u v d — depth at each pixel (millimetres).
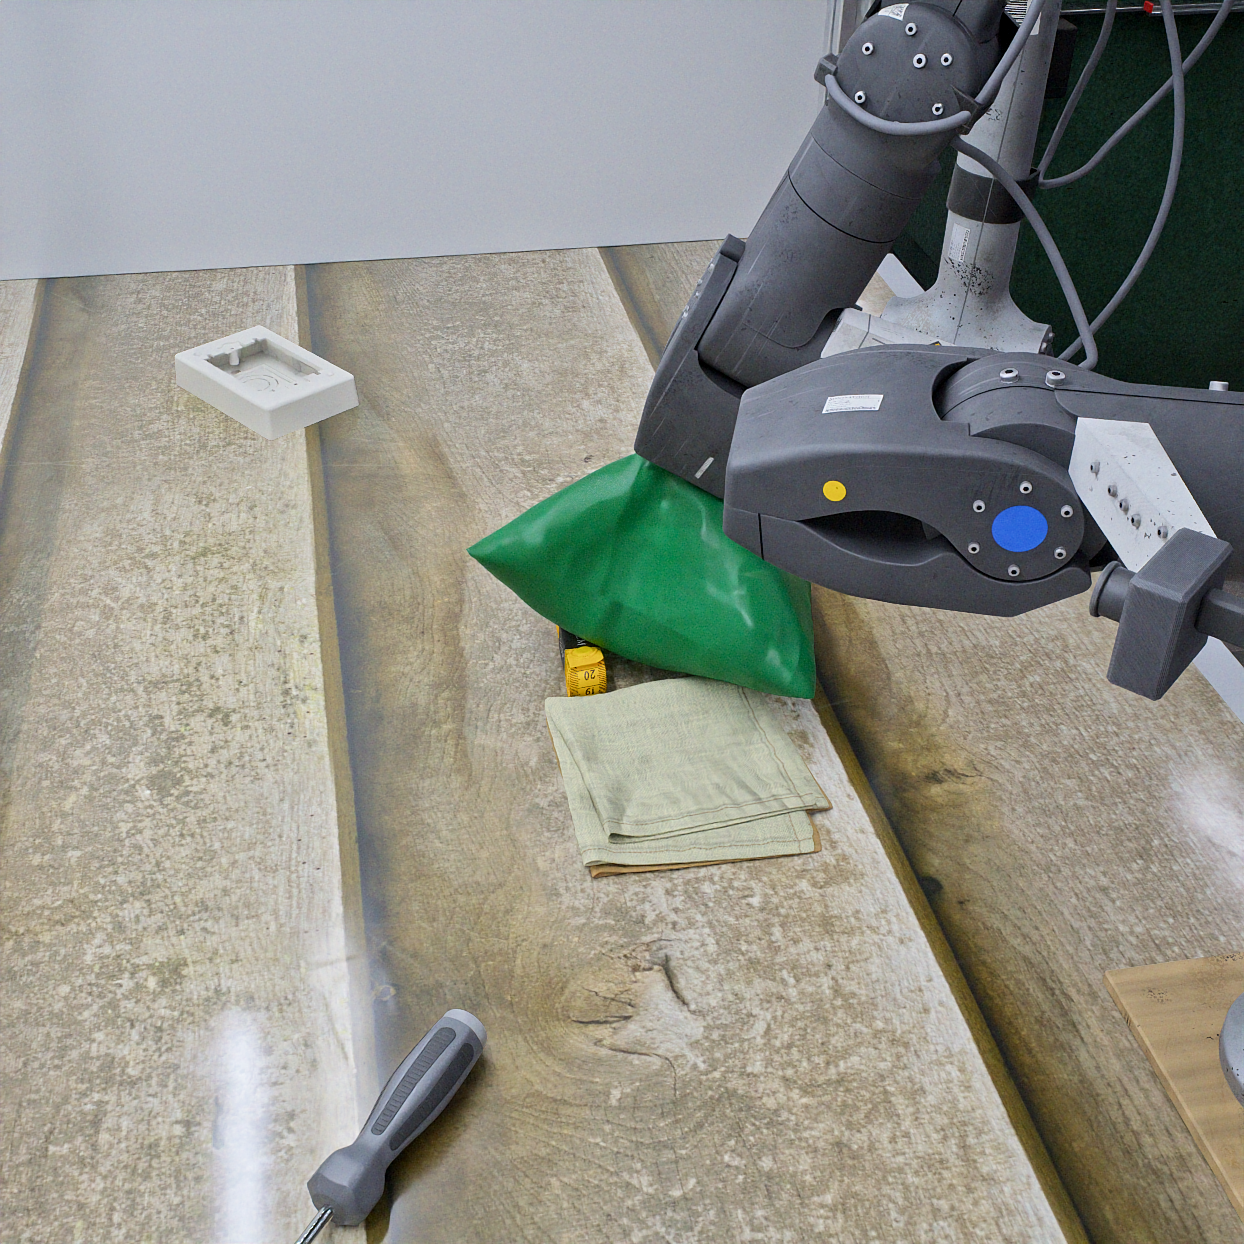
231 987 750
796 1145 684
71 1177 666
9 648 963
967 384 557
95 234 1389
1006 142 955
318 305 1370
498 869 816
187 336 1316
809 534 547
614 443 1182
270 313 1355
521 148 1417
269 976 756
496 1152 679
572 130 1417
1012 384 543
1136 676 441
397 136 1390
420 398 1235
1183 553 439
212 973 757
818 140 764
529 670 954
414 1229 649
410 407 1223
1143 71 2055
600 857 810
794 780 864
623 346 1316
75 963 761
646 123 1426
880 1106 701
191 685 937
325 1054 719
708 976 760
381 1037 728
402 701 928
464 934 780
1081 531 525
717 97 1425
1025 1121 697
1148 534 473
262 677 944
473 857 823
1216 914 800
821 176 763
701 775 866
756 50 1408
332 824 842
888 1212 659
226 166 1377
